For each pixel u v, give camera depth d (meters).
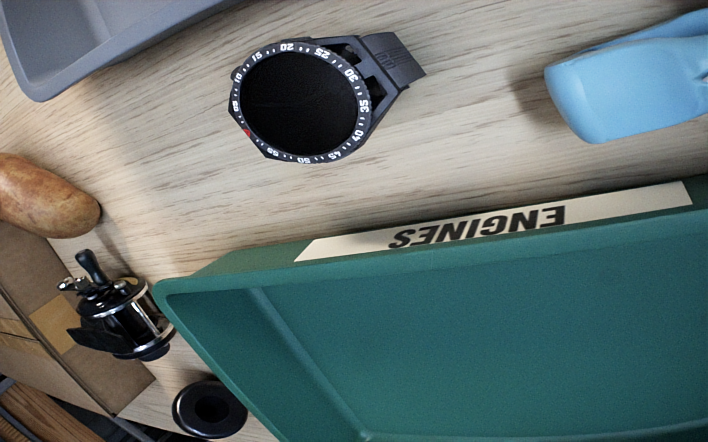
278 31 0.187
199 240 0.276
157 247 0.296
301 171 0.222
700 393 0.201
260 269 0.190
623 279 0.187
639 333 0.198
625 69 0.118
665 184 0.147
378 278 0.237
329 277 0.176
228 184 0.243
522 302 0.213
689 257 0.169
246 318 0.270
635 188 0.160
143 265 0.314
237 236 0.262
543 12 0.146
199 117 0.226
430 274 0.224
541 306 0.210
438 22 0.162
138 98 0.234
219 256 0.277
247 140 0.223
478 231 0.170
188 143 0.238
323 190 0.223
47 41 0.191
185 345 0.355
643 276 0.182
